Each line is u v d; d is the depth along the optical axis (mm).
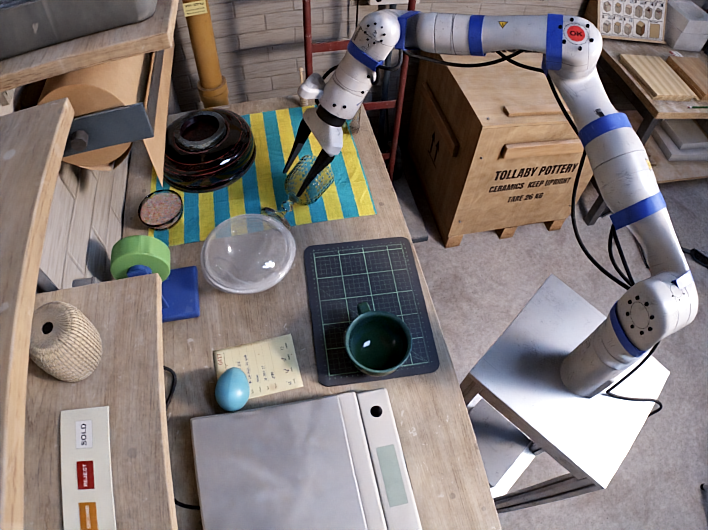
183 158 1000
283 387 811
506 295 1951
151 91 606
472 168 1643
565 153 1666
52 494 390
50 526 372
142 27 369
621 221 623
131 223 995
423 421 783
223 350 844
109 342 485
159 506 396
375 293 912
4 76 342
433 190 2076
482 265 2029
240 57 1775
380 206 1031
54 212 656
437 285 1970
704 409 1649
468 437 768
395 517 669
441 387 816
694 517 1409
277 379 818
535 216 2004
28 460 405
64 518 376
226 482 670
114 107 562
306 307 896
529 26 627
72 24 349
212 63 1545
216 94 1642
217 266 940
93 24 356
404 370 829
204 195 1038
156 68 648
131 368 470
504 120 1490
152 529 383
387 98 2078
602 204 2023
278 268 941
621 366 684
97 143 582
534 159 1664
